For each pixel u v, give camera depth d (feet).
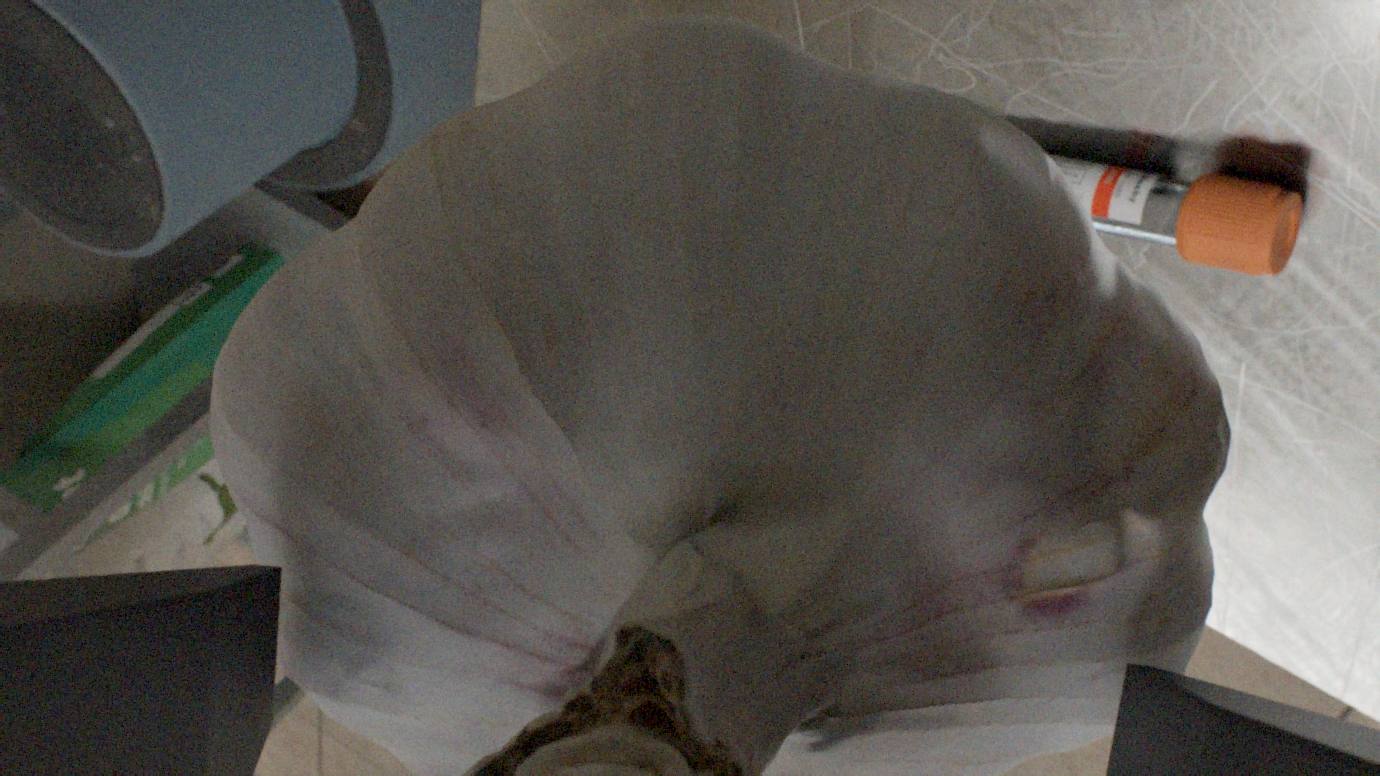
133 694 0.274
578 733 0.238
